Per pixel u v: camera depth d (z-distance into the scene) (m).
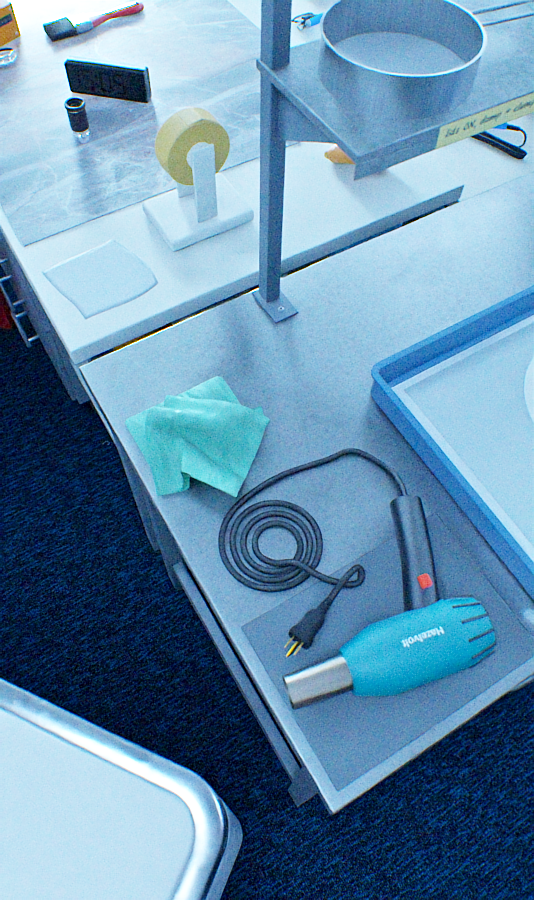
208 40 1.401
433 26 0.734
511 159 1.341
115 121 1.256
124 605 1.708
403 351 0.920
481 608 0.725
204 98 1.295
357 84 0.657
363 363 0.977
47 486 1.875
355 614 0.789
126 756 0.621
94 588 1.730
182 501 0.864
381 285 1.054
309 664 0.760
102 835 0.587
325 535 0.843
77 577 1.744
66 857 0.578
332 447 0.906
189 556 0.827
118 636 1.669
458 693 0.744
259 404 0.940
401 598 0.799
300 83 0.701
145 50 1.381
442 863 1.426
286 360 0.978
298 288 1.049
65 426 1.973
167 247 1.091
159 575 1.749
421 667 0.694
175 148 0.972
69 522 1.821
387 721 0.729
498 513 0.849
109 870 0.573
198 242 1.098
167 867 0.575
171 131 0.966
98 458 1.921
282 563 0.812
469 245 1.102
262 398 0.945
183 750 1.538
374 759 0.710
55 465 1.908
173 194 1.124
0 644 1.654
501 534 0.787
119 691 1.602
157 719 1.572
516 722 1.573
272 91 0.736
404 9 0.731
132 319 1.014
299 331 1.006
